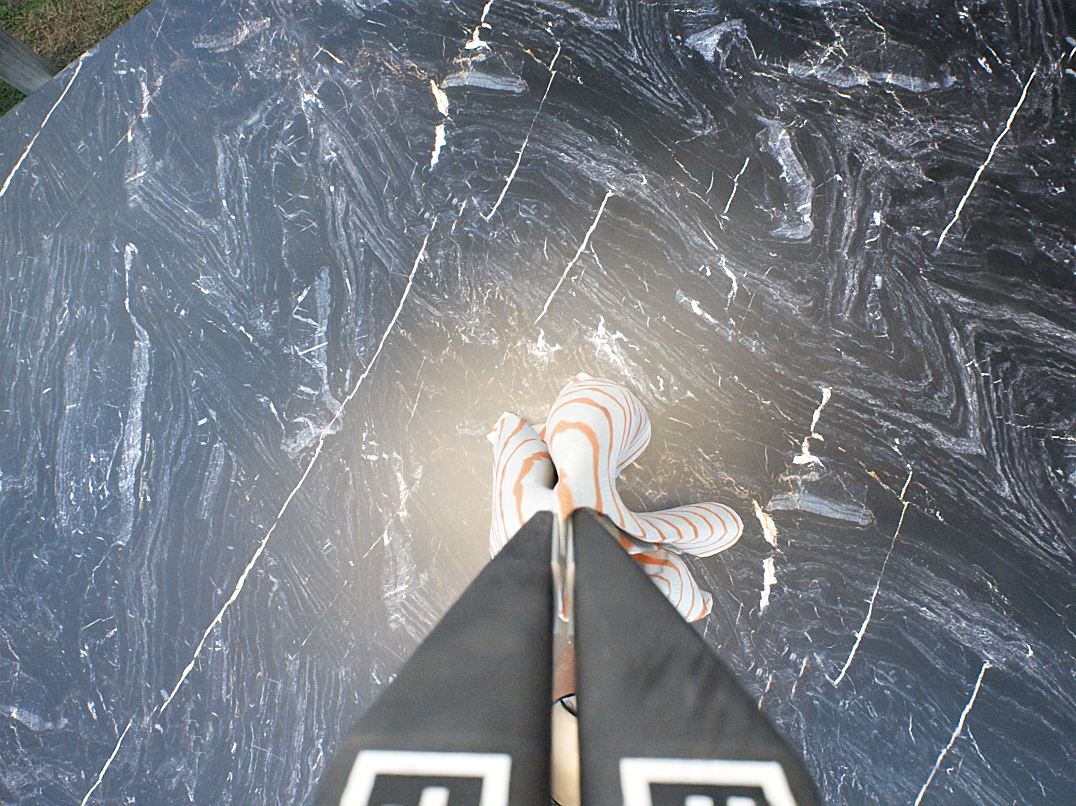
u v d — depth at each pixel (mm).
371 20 636
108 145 656
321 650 562
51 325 637
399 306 594
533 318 576
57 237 650
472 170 602
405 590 559
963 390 523
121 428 614
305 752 553
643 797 59
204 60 654
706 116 580
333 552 572
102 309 633
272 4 653
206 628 578
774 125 571
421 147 611
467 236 594
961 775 488
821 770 501
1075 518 501
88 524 605
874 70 566
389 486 573
